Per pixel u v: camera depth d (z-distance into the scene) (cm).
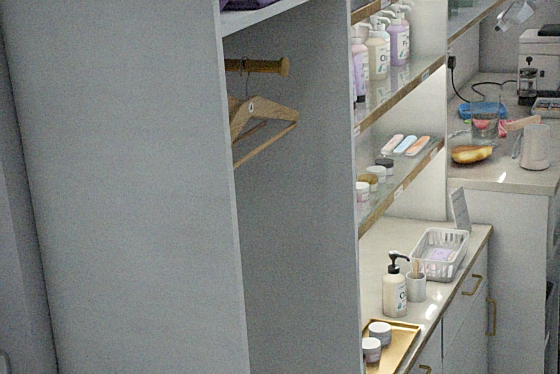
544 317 312.1
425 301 259.3
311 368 211.2
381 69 267.4
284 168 196.2
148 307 155.5
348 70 182.4
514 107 382.1
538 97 393.8
